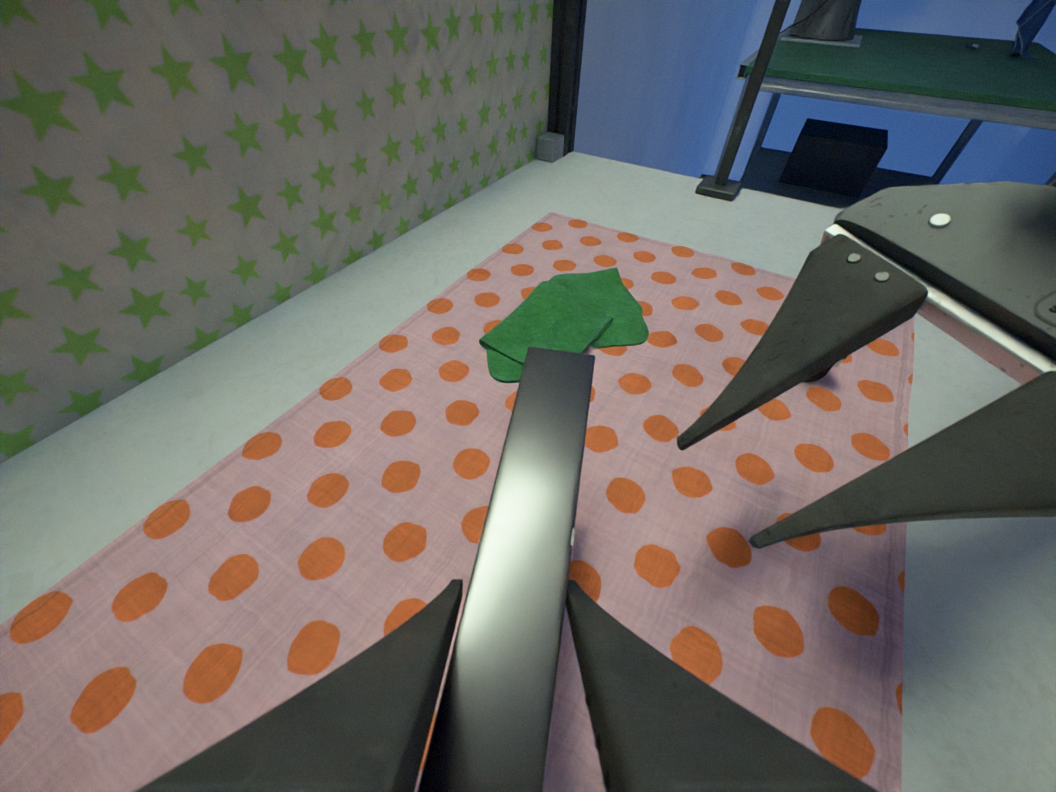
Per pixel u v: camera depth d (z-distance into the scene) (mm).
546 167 746
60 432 338
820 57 1573
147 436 337
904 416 362
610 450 331
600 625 116
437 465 321
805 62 1501
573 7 632
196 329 398
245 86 354
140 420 348
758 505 302
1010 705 226
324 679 90
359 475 314
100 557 270
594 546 280
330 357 403
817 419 358
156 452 327
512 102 655
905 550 282
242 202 388
